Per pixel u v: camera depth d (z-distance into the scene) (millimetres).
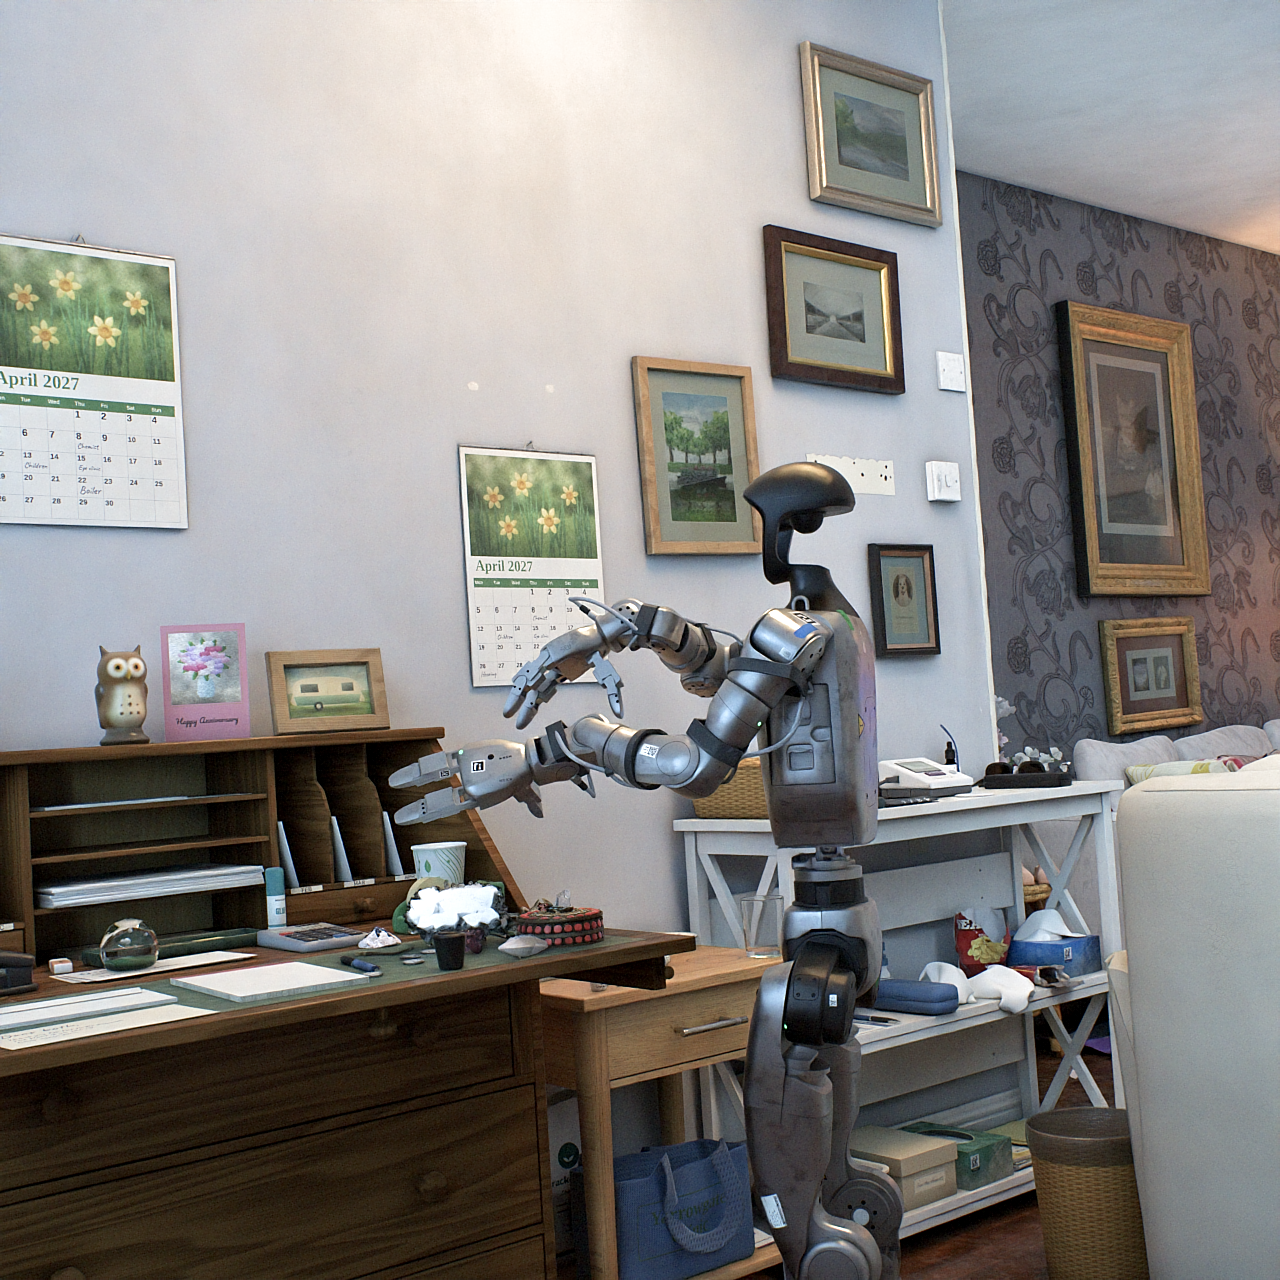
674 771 1897
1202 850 2426
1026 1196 3303
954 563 3680
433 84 2870
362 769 2454
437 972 1825
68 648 2377
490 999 2235
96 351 2431
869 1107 3366
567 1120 2707
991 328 5203
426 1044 2125
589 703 2983
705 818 3028
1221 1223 2412
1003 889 3627
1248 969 2369
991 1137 3212
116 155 2484
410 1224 2128
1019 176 5259
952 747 3625
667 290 3187
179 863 2428
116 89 2492
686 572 3160
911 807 3041
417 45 2855
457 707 2799
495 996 2240
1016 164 5140
